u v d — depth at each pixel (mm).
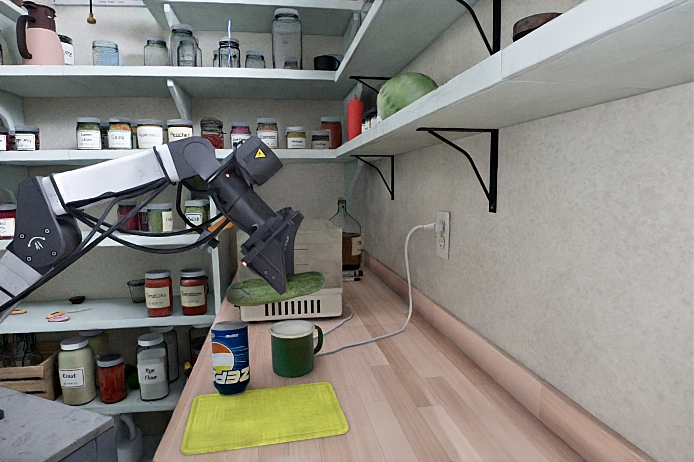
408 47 1064
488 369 767
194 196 1747
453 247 950
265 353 884
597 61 323
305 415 635
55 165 1666
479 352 802
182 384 1668
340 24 1659
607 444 480
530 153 648
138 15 1651
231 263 1836
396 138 885
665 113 413
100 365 1488
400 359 848
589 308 531
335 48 1800
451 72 928
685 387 398
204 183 1776
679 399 404
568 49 295
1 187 1494
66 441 595
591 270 526
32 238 552
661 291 425
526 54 344
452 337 928
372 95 1681
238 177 658
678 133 400
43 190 555
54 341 1692
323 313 1091
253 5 1466
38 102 1626
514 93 444
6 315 584
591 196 522
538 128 626
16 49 1536
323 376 775
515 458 530
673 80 377
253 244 675
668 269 416
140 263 1770
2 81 1360
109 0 1605
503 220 734
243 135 1568
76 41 1623
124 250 1753
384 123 804
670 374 415
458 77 475
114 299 1747
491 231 777
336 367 814
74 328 1418
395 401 682
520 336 690
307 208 1864
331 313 1095
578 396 553
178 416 638
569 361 570
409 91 886
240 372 691
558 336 593
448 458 534
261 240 622
